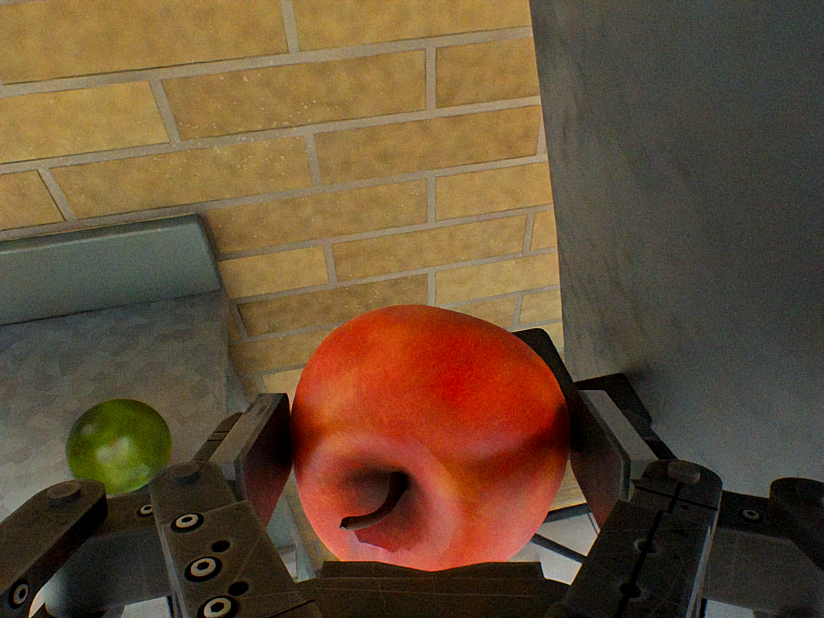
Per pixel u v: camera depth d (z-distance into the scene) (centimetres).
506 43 52.1
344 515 13.6
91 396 52.4
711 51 11.5
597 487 12.2
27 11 43.0
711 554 9.4
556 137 27.1
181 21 45.5
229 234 60.1
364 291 69.6
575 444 13.8
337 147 55.8
